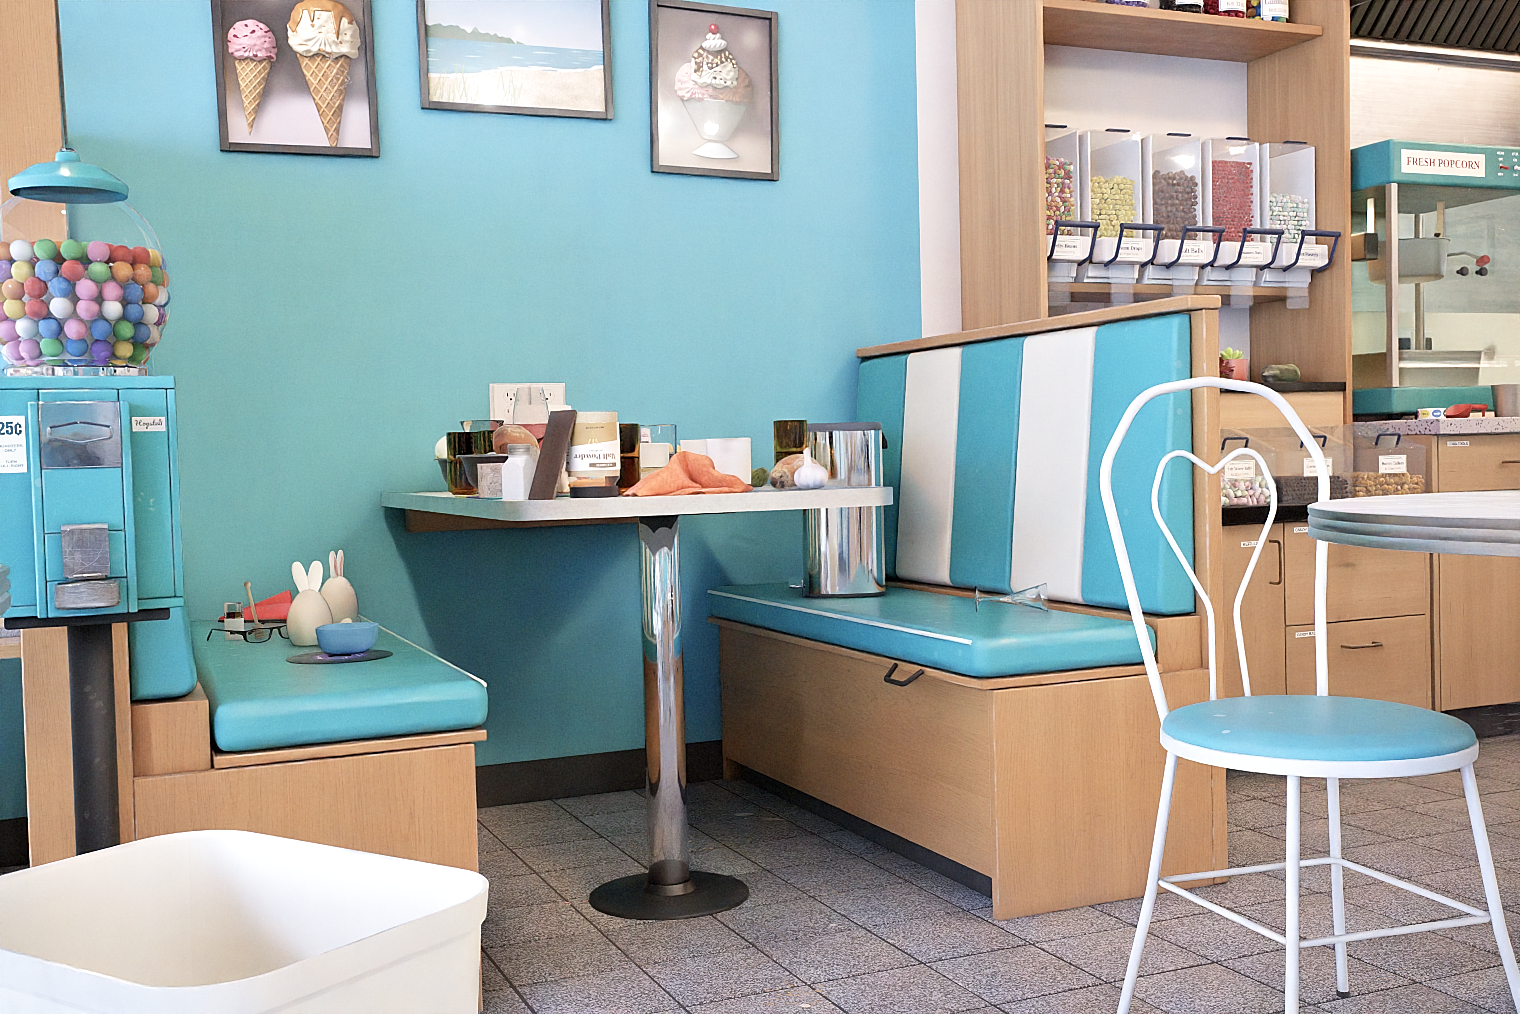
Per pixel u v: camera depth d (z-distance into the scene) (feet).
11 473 5.482
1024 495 10.493
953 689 9.082
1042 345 10.386
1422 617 12.852
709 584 12.481
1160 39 13.612
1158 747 9.025
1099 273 12.919
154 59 10.711
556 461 8.418
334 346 11.241
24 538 5.504
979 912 8.784
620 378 12.132
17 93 6.429
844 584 11.043
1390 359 13.373
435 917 3.545
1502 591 13.259
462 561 11.658
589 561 12.065
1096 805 8.856
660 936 8.500
